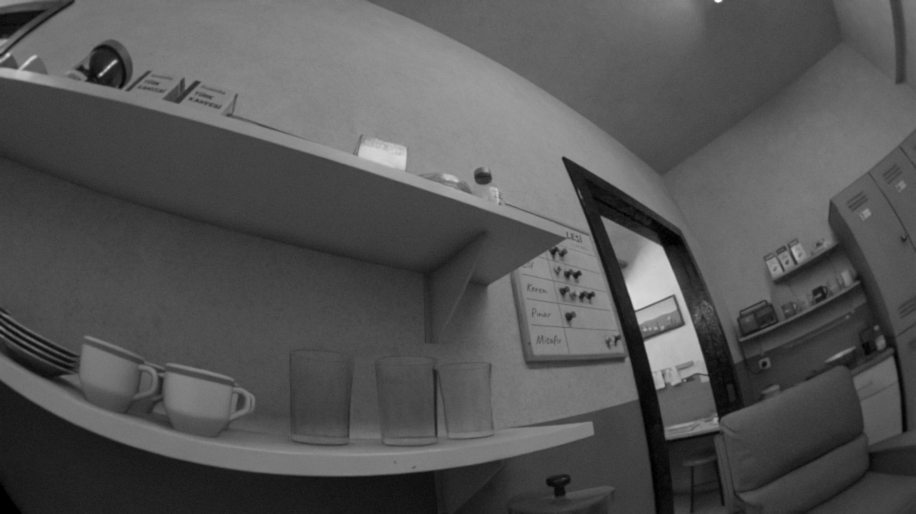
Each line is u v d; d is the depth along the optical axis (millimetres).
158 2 438
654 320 2656
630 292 2980
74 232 211
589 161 1376
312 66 667
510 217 414
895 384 421
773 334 1365
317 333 382
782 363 1248
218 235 362
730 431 793
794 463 522
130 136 207
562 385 567
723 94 1632
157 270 285
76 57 237
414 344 454
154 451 105
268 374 315
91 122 169
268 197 332
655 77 1572
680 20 1214
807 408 625
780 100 1525
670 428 1987
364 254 463
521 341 574
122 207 278
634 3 1167
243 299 345
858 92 932
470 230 430
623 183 1518
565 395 556
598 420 564
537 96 1517
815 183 1296
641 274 2934
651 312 2708
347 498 272
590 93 1695
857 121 983
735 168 1837
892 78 608
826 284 1143
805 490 391
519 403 492
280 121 526
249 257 377
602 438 541
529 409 495
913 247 504
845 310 990
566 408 539
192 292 305
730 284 1716
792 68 1318
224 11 583
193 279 313
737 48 1299
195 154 255
